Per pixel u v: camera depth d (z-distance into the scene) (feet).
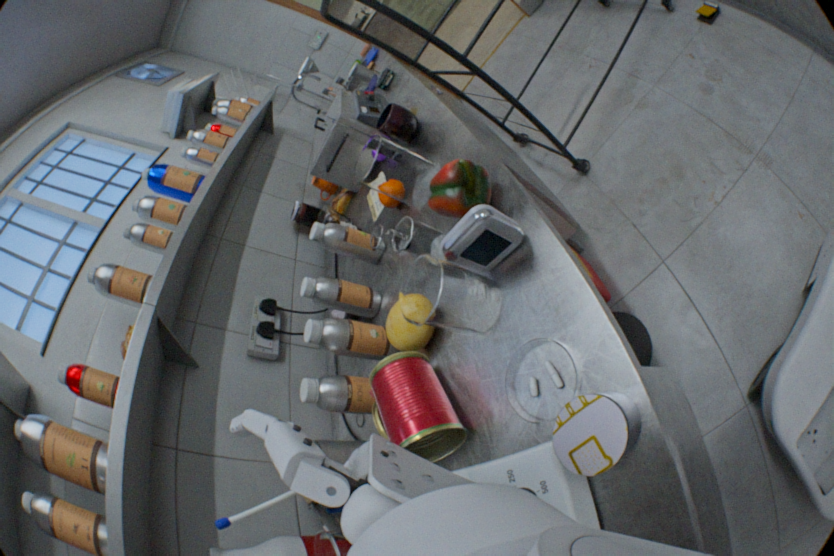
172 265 1.456
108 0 1.472
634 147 3.192
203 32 4.384
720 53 1.751
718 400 1.768
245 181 3.263
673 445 0.500
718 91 1.949
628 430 0.489
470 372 1.131
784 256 1.331
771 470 0.882
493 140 3.583
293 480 0.283
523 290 1.021
